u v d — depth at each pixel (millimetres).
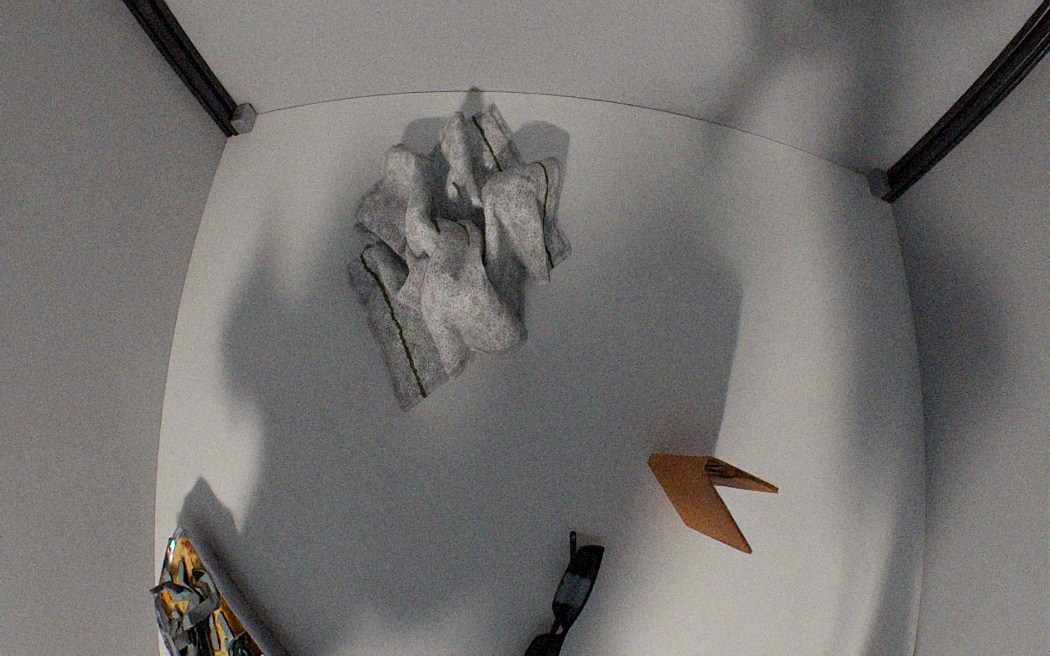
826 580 285
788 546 297
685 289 361
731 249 373
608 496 313
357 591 285
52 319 143
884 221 396
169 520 280
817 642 268
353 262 335
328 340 342
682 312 355
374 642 274
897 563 281
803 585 286
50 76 100
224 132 398
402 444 321
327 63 363
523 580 295
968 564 198
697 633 280
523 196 312
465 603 288
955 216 274
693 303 357
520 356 342
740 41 307
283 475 307
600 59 364
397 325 342
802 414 330
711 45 321
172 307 334
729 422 329
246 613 252
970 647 154
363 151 396
